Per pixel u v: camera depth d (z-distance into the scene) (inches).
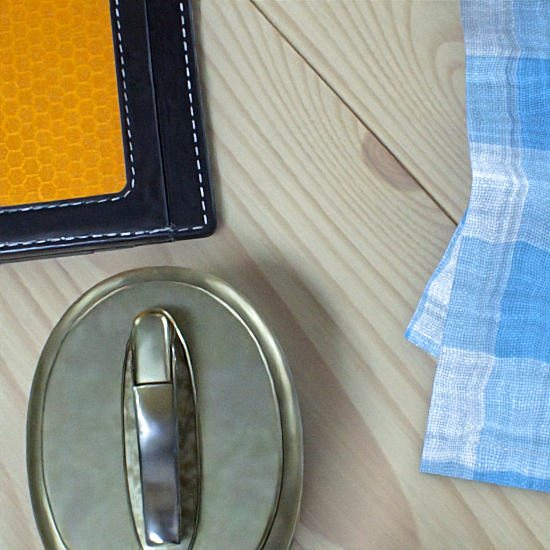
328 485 15.18
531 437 15.15
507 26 15.19
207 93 16.03
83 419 13.01
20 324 15.53
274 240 15.70
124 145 15.54
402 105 15.99
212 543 12.79
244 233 15.72
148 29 15.89
